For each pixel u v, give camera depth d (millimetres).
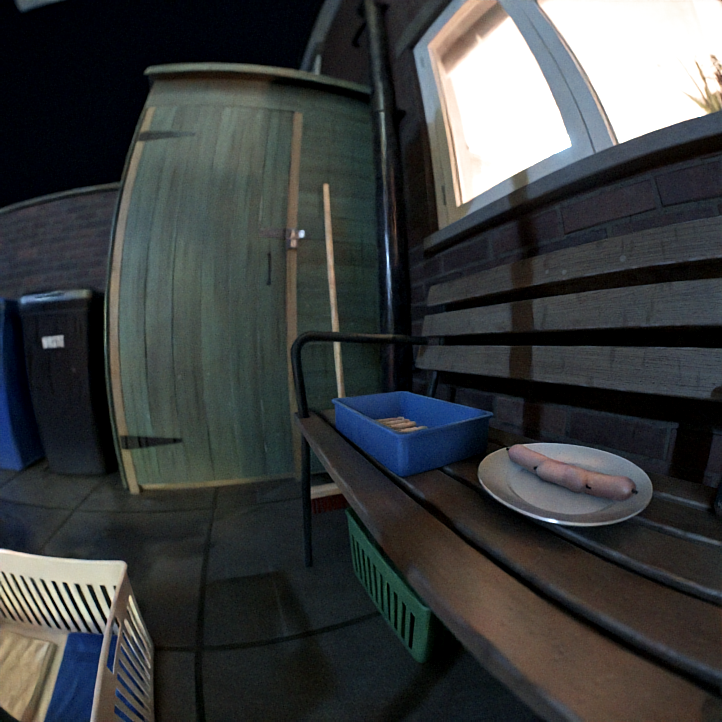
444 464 350
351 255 1235
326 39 2339
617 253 328
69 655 153
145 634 289
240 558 652
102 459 975
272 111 1045
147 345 921
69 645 175
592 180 397
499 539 194
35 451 886
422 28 774
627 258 311
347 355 1245
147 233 891
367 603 519
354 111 1206
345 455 409
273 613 473
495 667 89
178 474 972
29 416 877
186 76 839
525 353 479
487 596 137
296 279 1147
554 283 450
